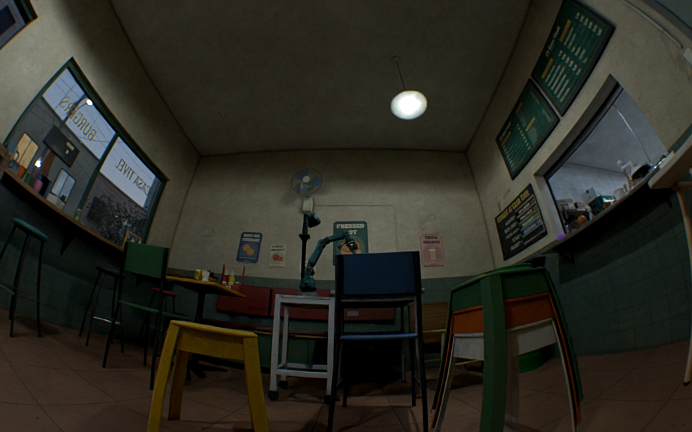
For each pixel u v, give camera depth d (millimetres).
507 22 1658
